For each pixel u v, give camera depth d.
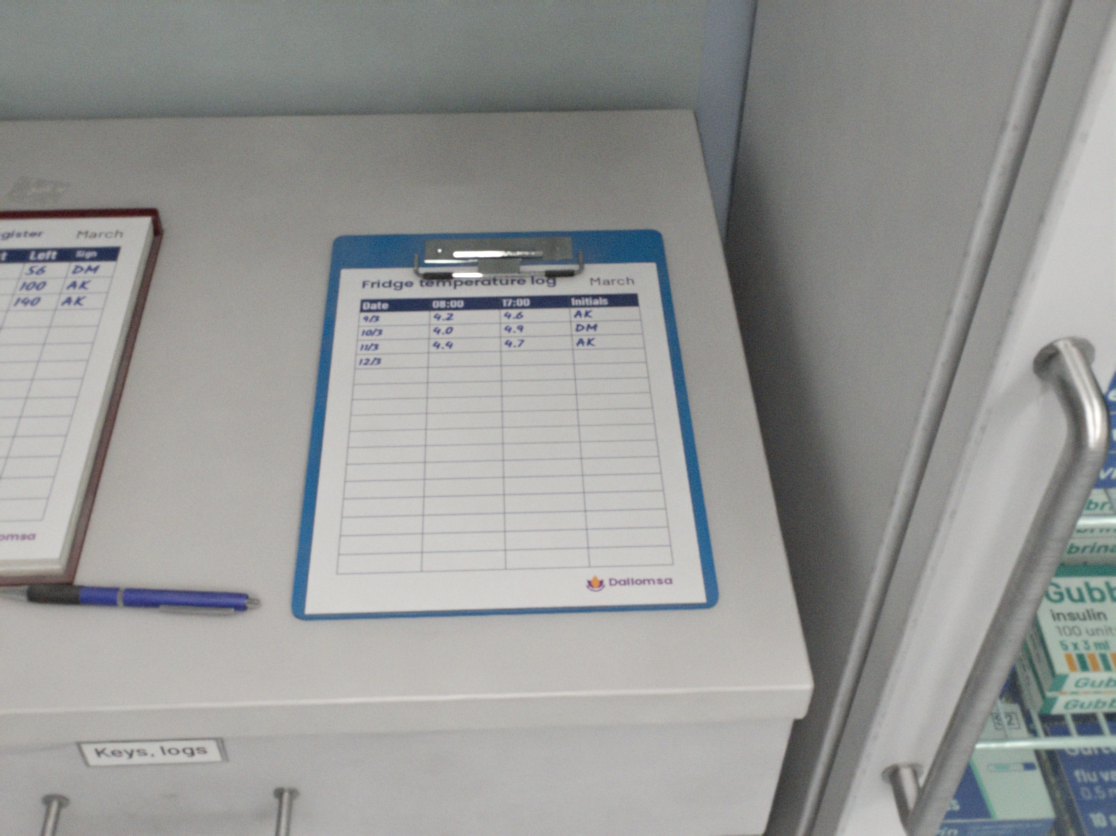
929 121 0.584
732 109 1.070
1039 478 0.573
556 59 1.032
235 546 0.734
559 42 1.021
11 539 0.714
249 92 1.042
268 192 0.958
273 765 0.729
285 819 0.736
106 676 0.676
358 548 0.727
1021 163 0.508
